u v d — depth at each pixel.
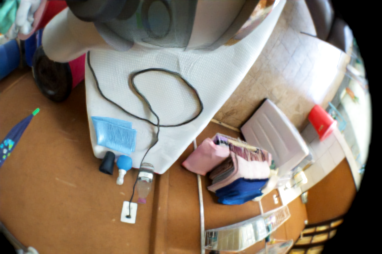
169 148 0.498
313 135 1.316
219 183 0.661
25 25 0.157
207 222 0.573
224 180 0.629
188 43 0.055
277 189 0.986
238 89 1.235
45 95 0.655
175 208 0.601
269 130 1.080
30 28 0.205
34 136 0.479
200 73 0.285
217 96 0.320
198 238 0.475
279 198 0.879
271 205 0.786
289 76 0.999
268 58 0.930
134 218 0.474
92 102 0.352
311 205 0.713
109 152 0.536
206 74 0.285
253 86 1.185
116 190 0.559
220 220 0.600
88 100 0.347
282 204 0.822
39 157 0.428
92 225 0.358
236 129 1.613
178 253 0.379
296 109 1.318
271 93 1.212
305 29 0.505
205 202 0.687
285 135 0.853
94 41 0.053
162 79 0.301
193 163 0.761
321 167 0.883
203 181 0.815
